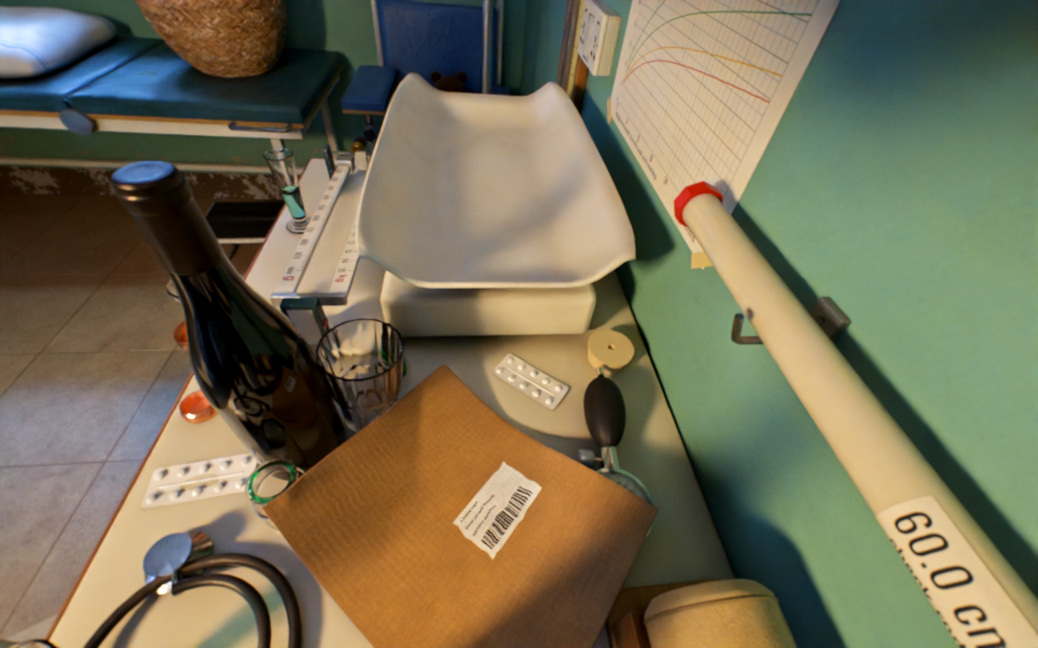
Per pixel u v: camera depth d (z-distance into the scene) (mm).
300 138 1337
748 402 368
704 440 438
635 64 601
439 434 437
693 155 450
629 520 361
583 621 328
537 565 359
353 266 512
